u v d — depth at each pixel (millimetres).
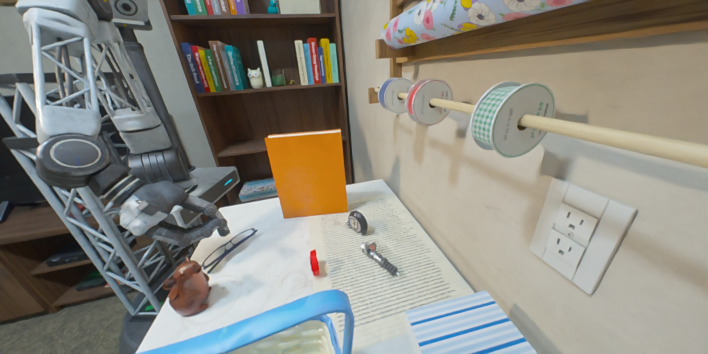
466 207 425
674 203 177
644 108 184
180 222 720
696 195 166
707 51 152
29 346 1081
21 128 585
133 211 415
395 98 461
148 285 810
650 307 199
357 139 1254
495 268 376
